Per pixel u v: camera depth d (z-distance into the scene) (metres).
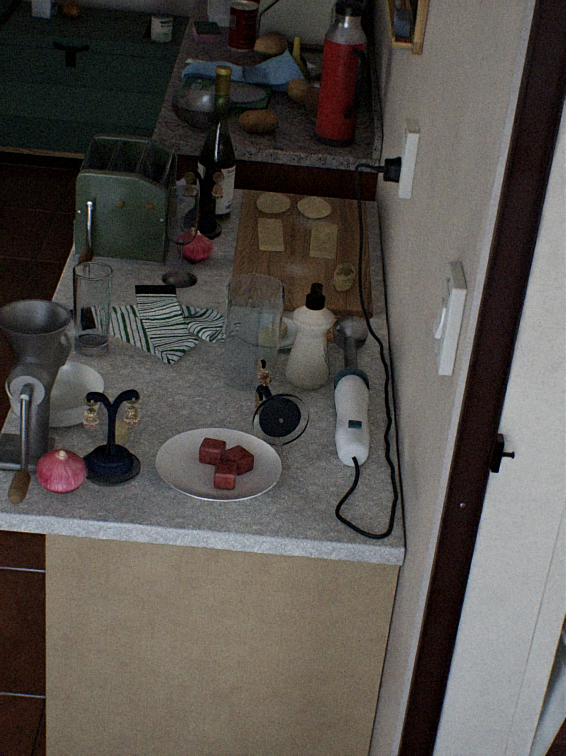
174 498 1.881
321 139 2.948
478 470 1.557
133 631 1.956
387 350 2.302
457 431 1.531
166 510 1.856
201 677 1.997
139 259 2.501
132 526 1.822
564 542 1.613
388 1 2.439
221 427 2.049
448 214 1.717
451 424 1.533
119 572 1.901
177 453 1.961
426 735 1.773
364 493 1.932
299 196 2.806
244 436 2.003
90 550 1.883
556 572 1.636
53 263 4.252
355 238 2.649
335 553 1.834
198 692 2.012
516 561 1.630
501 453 1.525
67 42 4.667
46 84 4.747
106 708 2.035
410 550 1.794
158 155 2.592
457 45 1.780
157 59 4.687
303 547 1.830
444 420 1.586
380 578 1.891
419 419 1.824
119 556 1.886
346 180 2.940
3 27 4.675
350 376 2.111
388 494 1.935
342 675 1.986
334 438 2.050
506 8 1.404
